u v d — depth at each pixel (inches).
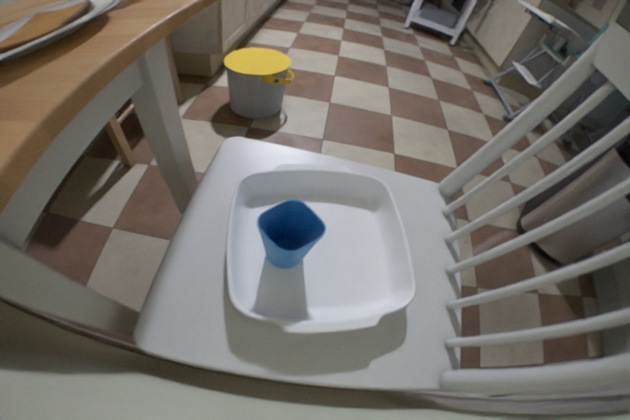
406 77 64.41
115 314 12.97
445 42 86.95
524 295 36.35
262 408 10.47
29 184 7.01
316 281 15.39
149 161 40.23
